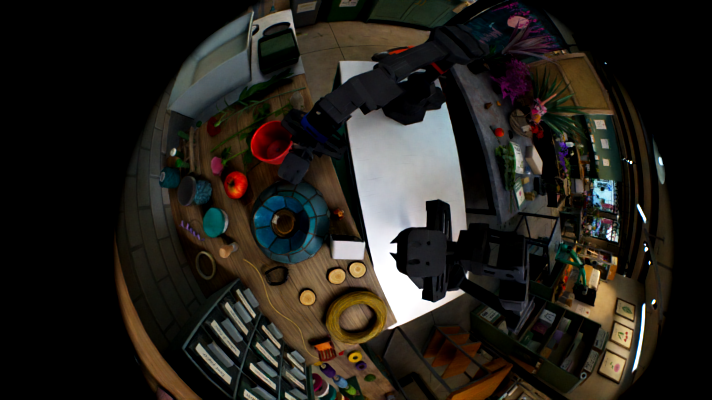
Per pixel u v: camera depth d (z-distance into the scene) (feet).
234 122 0.888
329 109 0.589
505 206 3.764
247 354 0.912
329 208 1.526
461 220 2.501
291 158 0.762
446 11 1.838
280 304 1.490
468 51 0.526
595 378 1.913
